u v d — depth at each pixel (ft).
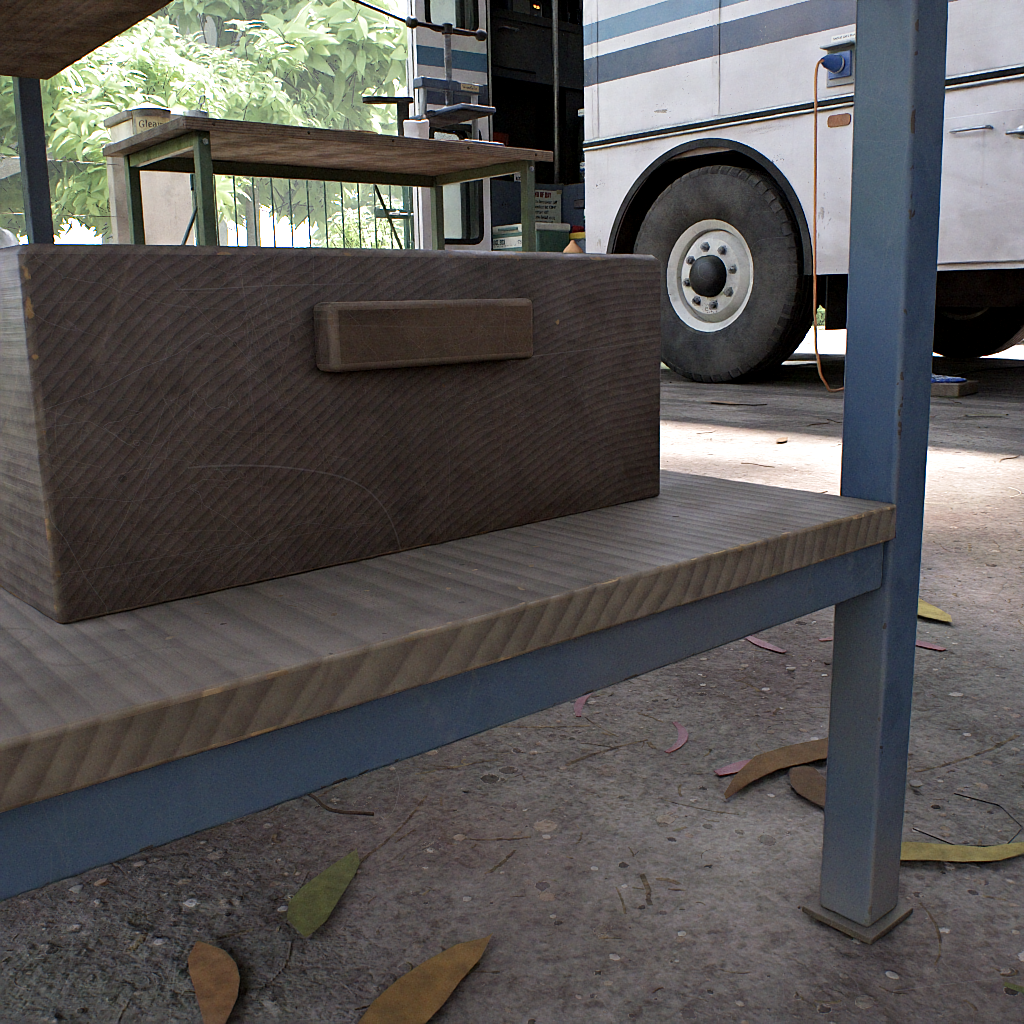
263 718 0.925
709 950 1.772
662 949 1.779
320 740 0.999
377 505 1.323
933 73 1.533
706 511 1.579
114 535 1.094
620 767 2.489
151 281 1.083
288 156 9.323
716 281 13.272
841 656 1.746
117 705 0.849
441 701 1.092
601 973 1.718
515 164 10.006
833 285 12.130
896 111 1.527
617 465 1.627
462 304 1.315
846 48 11.265
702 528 1.463
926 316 1.614
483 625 1.081
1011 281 13.244
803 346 23.704
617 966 1.735
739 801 2.303
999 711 2.759
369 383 1.289
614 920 1.868
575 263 1.504
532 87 18.205
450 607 1.109
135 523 1.108
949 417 9.445
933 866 2.012
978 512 5.306
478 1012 1.628
